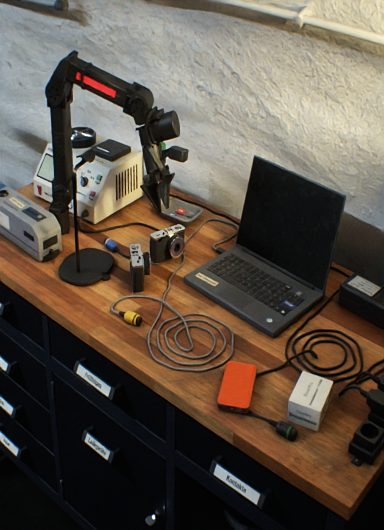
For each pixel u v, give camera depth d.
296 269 1.896
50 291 1.844
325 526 1.375
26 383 2.061
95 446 1.821
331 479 1.339
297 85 1.913
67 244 2.047
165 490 1.725
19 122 2.994
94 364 1.774
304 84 1.894
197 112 2.248
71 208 2.179
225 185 2.299
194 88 2.209
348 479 1.339
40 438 2.105
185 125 2.329
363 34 1.605
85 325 1.728
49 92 1.909
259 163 1.971
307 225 1.869
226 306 1.800
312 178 2.036
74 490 2.055
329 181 1.994
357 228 1.989
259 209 1.975
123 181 2.194
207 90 2.171
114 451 1.795
